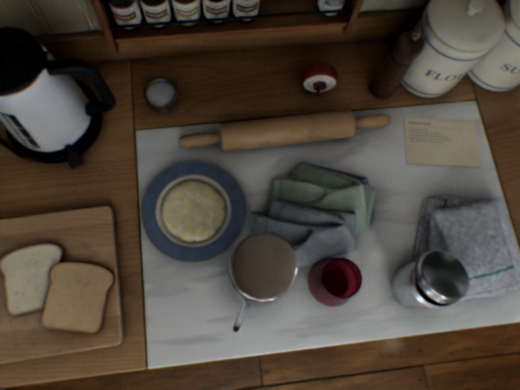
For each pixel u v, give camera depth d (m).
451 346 1.659
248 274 0.551
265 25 0.796
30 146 0.799
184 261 0.804
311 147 0.878
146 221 0.802
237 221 0.809
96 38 0.840
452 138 0.896
